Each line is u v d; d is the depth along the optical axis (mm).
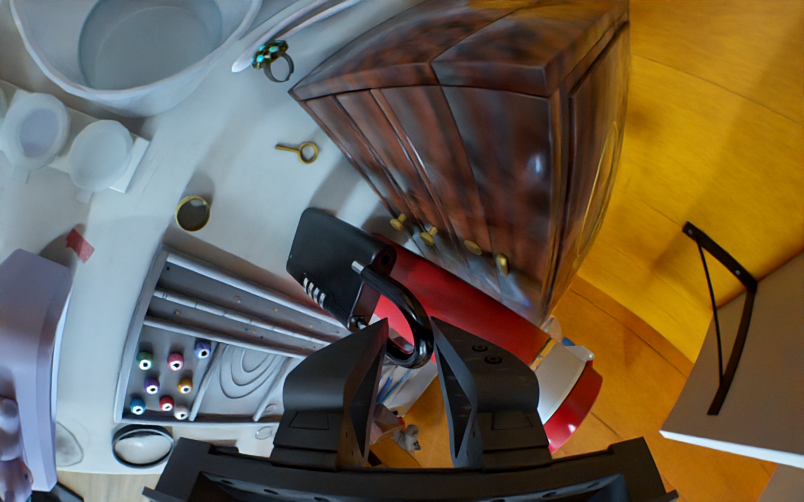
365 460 106
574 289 508
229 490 80
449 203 139
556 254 129
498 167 84
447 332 112
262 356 231
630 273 347
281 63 99
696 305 237
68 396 110
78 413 121
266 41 81
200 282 154
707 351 191
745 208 72
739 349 115
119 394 138
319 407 75
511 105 53
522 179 81
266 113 118
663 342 378
